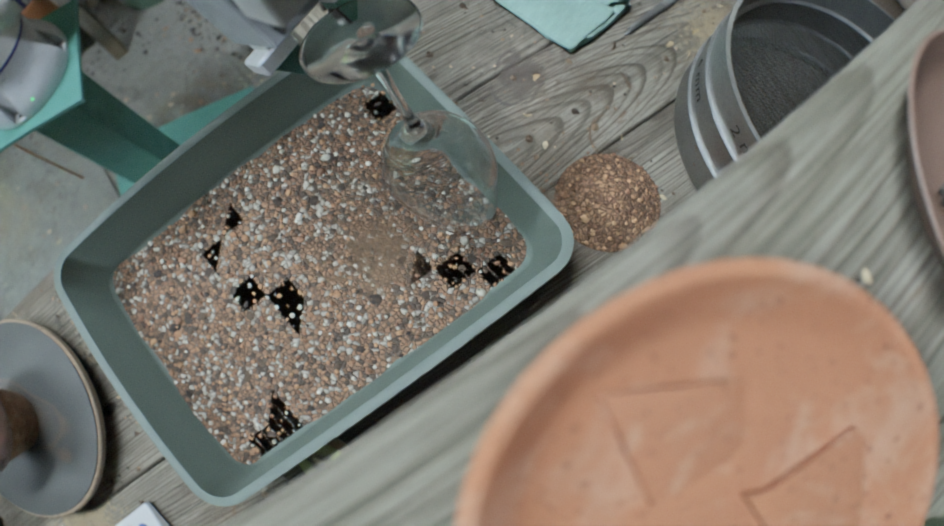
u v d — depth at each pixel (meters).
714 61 0.487
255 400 0.551
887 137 0.159
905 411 0.126
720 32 0.491
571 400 0.133
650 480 0.127
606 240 0.581
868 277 0.150
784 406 0.139
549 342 0.147
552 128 0.609
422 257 0.580
